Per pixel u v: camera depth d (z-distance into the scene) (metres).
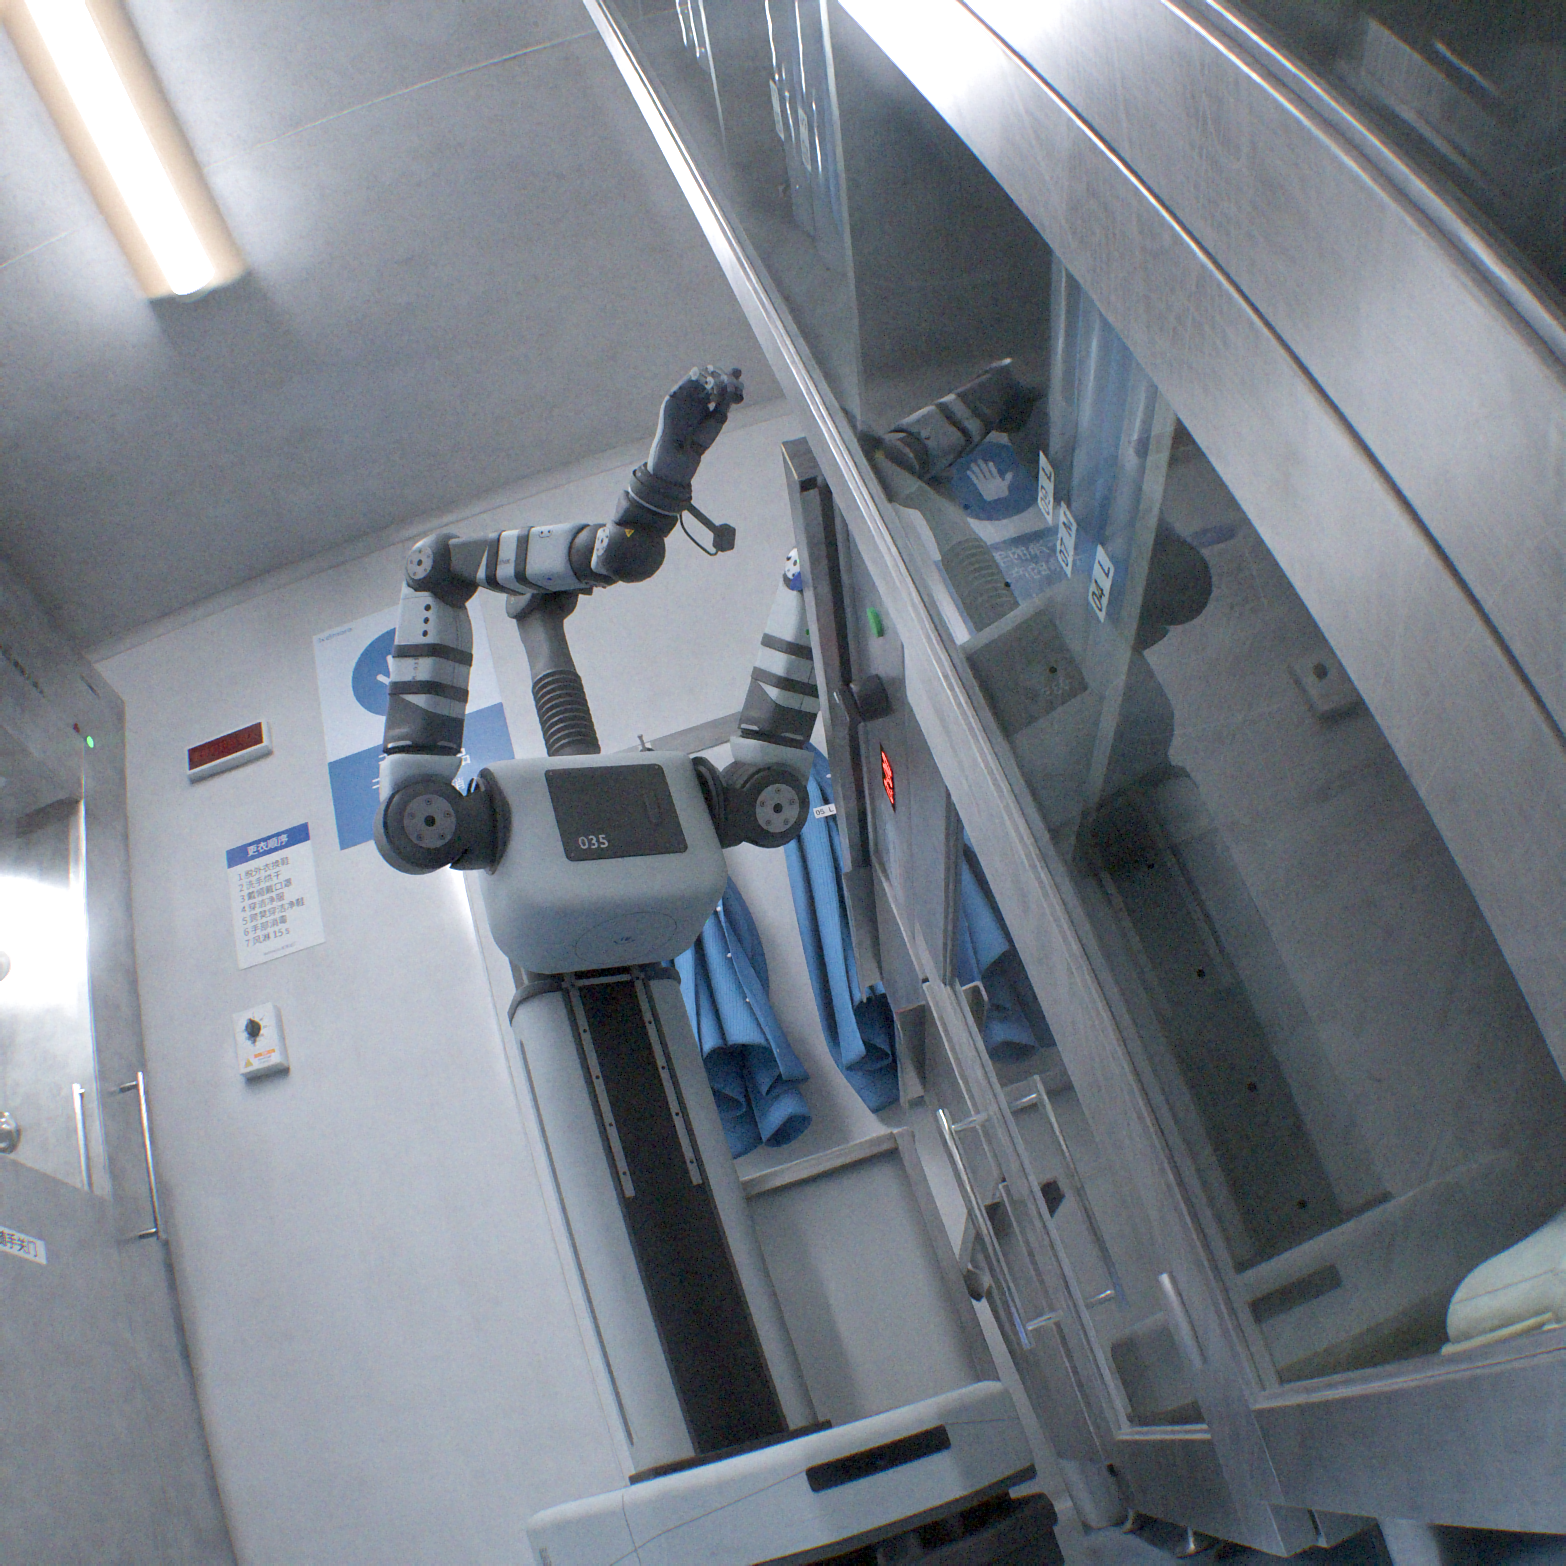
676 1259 1.370
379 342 2.559
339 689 2.842
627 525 1.269
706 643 2.783
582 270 2.578
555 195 2.392
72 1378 1.659
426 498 2.993
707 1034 2.166
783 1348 1.349
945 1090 1.379
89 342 2.266
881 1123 2.247
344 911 2.570
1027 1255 1.145
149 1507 1.691
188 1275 2.220
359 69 1.999
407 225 2.335
